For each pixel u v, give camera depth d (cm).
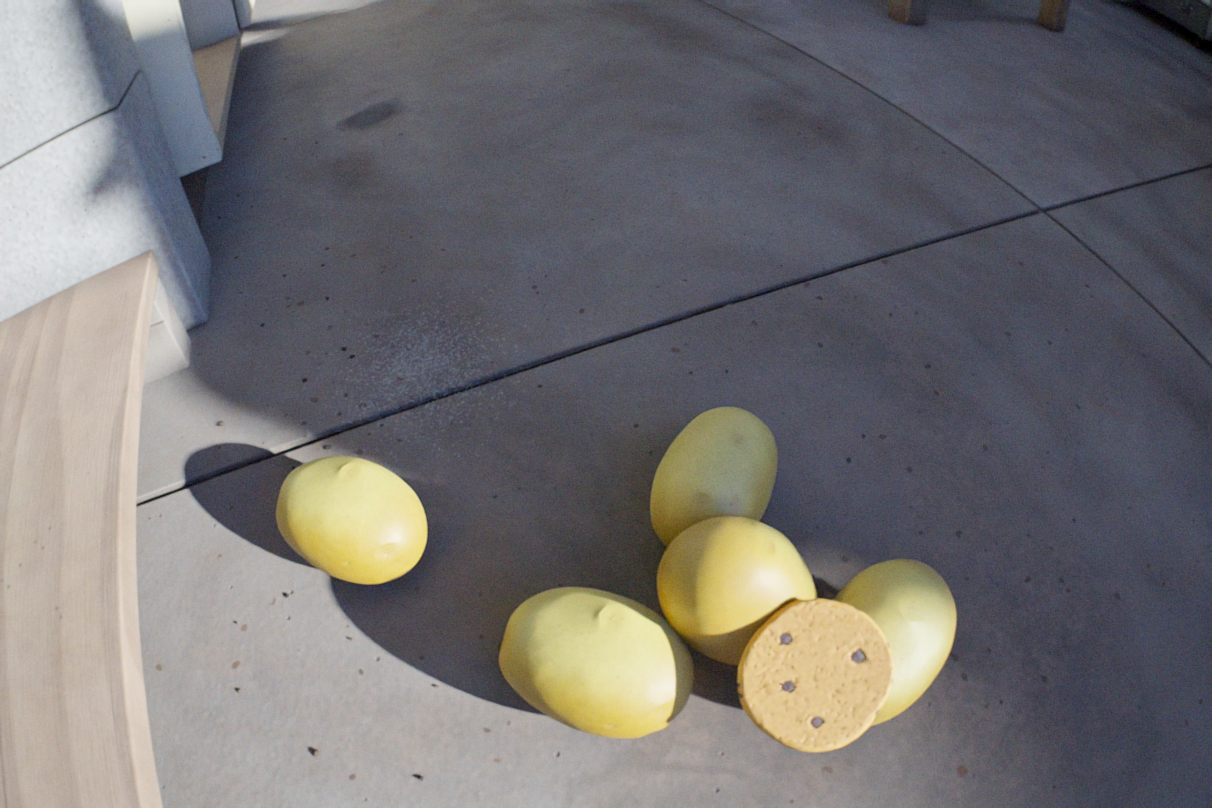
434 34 110.2
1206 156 87.0
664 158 73.9
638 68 92.9
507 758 33.6
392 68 99.4
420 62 100.1
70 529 31.6
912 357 52.4
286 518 38.0
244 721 34.4
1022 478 44.0
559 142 77.3
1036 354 52.3
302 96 95.4
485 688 36.4
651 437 48.0
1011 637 36.1
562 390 51.2
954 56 103.5
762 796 31.6
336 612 39.6
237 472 46.9
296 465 47.3
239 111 94.9
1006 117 85.9
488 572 41.5
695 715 35.0
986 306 56.5
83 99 39.0
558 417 49.5
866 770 31.9
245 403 51.6
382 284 60.7
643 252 62.2
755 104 83.9
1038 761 30.4
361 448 48.2
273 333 57.1
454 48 103.6
